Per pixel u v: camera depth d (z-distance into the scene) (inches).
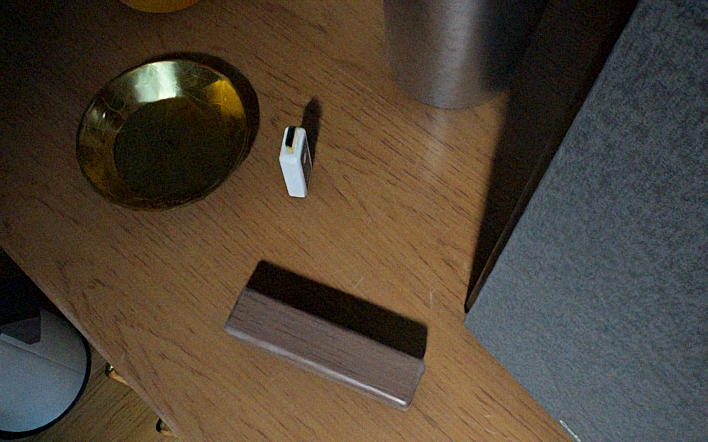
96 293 16.09
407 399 13.68
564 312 10.01
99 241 16.60
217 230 16.62
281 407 14.98
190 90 17.83
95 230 16.71
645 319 8.19
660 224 6.69
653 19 5.07
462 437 14.64
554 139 8.04
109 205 16.96
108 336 15.69
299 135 15.20
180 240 16.55
